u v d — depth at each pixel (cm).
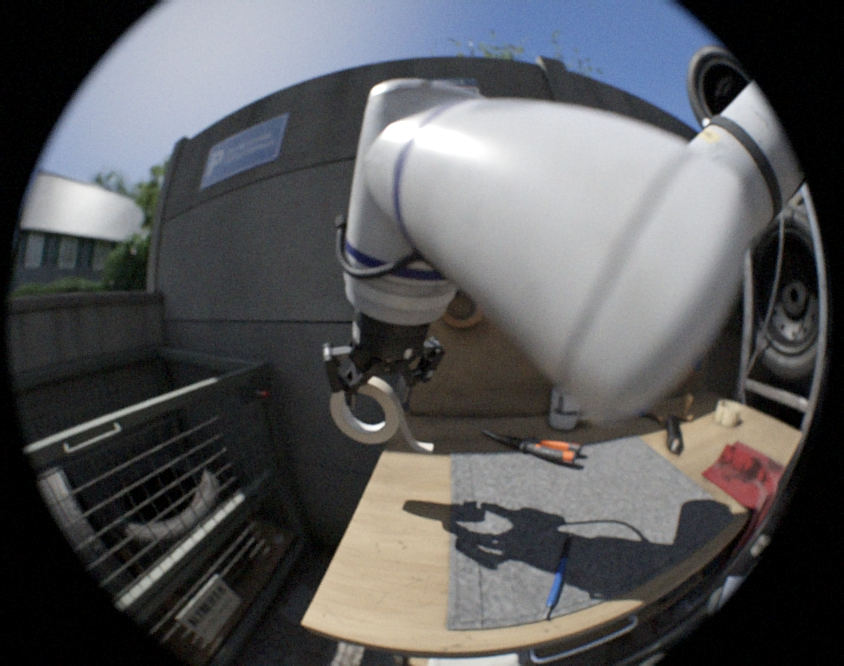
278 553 64.2
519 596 14.4
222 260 78.8
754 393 51.4
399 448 49.5
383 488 36.3
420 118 9.5
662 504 19.6
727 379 57.0
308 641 31.1
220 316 80.7
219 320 81.1
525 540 22.9
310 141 71.1
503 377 62.7
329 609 13.2
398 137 10.3
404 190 10.0
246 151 74.0
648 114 52.7
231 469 88.3
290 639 29.4
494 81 61.7
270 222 75.1
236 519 45.8
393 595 16.3
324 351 25.0
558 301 5.2
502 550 22.0
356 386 28.1
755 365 51.2
